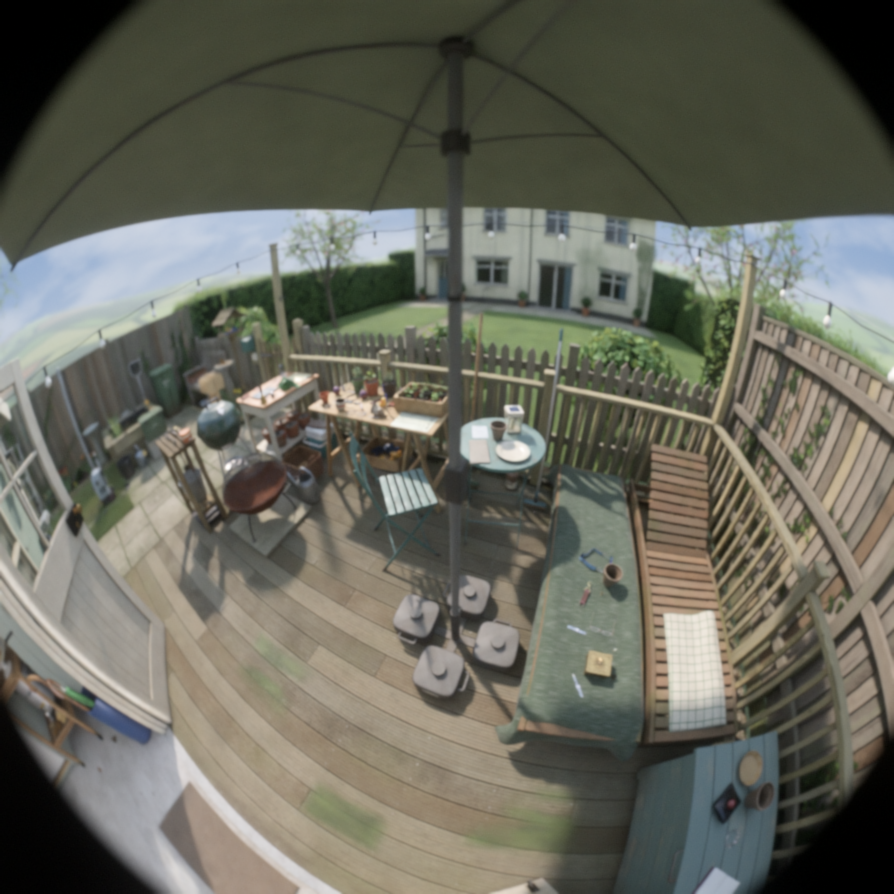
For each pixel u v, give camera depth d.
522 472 2.627
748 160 0.242
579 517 1.875
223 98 0.237
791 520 0.950
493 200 1.169
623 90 0.312
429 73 0.436
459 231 0.579
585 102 0.440
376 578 1.822
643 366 2.456
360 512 2.335
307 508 2.286
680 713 0.728
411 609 1.517
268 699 1.029
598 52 0.231
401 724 1.061
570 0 0.104
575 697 0.938
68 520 0.512
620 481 2.150
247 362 3.972
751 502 1.435
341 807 0.640
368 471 2.568
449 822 0.639
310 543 2.025
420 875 0.386
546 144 0.699
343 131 0.595
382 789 0.759
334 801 0.658
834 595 0.438
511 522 2.265
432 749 0.960
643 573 1.476
